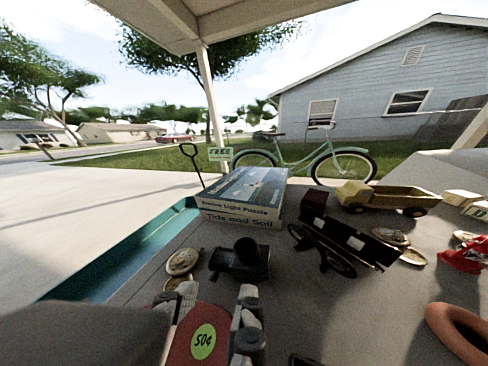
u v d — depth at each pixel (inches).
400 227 10.31
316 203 11.59
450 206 12.43
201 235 10.67
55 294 18.86
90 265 22.32
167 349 4.20
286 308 6.05
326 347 4.92
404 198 10.79
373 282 6.84
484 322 4.81
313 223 10.00
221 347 4.35
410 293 6.32
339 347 4.90
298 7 44.17
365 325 5.40
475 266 6.85
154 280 7.54
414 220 10.95
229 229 11.14
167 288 7.07
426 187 21.83
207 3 47.16
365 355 4.70
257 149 67.26
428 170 21.39
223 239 10.14
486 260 6.48
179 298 3.20
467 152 21.64
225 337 4.56
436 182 20.61
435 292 6.31
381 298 6.20
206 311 5.25
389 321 5.47
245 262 6.10
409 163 23.80
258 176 15.25
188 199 44.29
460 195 12.01
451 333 4.62
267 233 10.48
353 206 11.78
